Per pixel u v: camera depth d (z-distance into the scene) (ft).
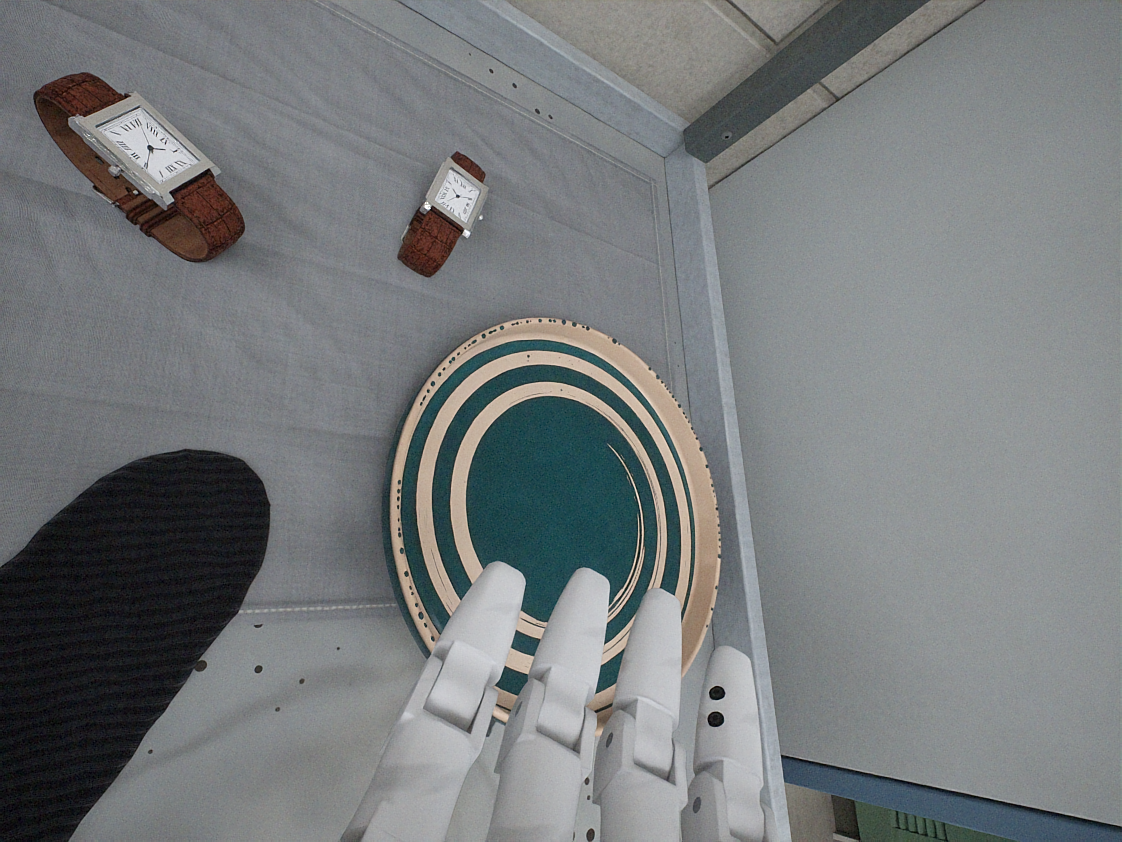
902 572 1.210
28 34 0.737
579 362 1.126
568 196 1.286
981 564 1.104
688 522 1.192
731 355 1.650
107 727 0.608
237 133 0.868
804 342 1.473
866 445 1.310
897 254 1.321
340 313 0.893
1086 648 0.970
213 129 0.848
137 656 0.636
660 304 1.387
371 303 0.929
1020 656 1.037
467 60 1.212
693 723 1.118
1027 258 1.122
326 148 0.952
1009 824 1.018
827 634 1.313
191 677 0.674
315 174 0.928
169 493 0.689
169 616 0.659
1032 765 1.001
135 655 0.635
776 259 1.579
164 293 0.754
